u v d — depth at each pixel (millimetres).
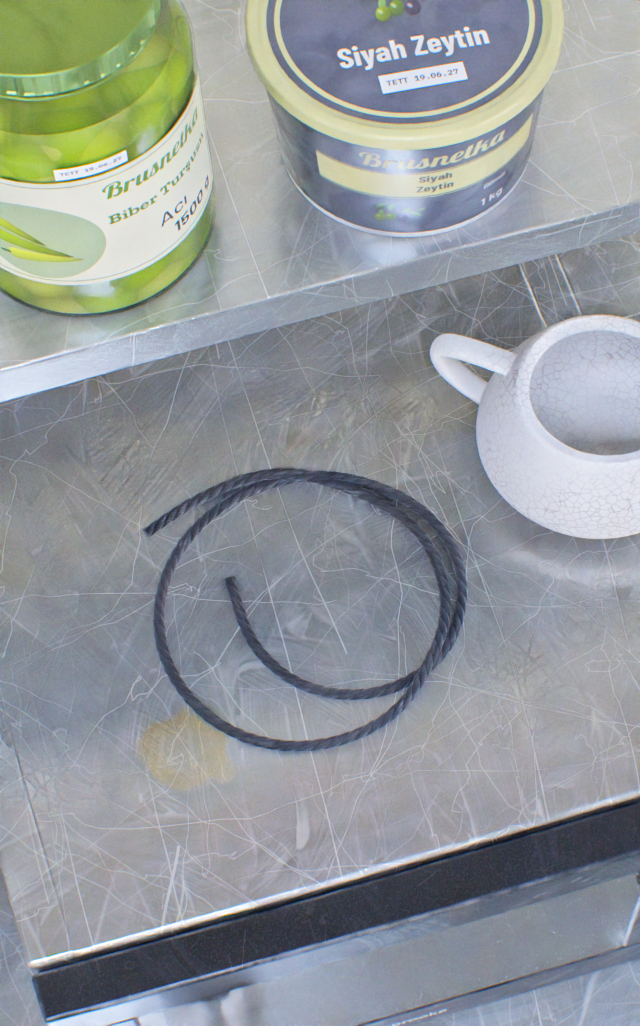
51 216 1003
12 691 1314
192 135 1015
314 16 1041
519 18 1038
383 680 1312
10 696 1313
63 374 1101
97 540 1352
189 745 1299
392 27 1038
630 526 1306
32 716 1308
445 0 1044
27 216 1006
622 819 1277
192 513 1358
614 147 1125
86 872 1269
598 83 1141
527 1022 1518
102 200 998
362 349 1400
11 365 1083
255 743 1293
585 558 1340
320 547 1347
